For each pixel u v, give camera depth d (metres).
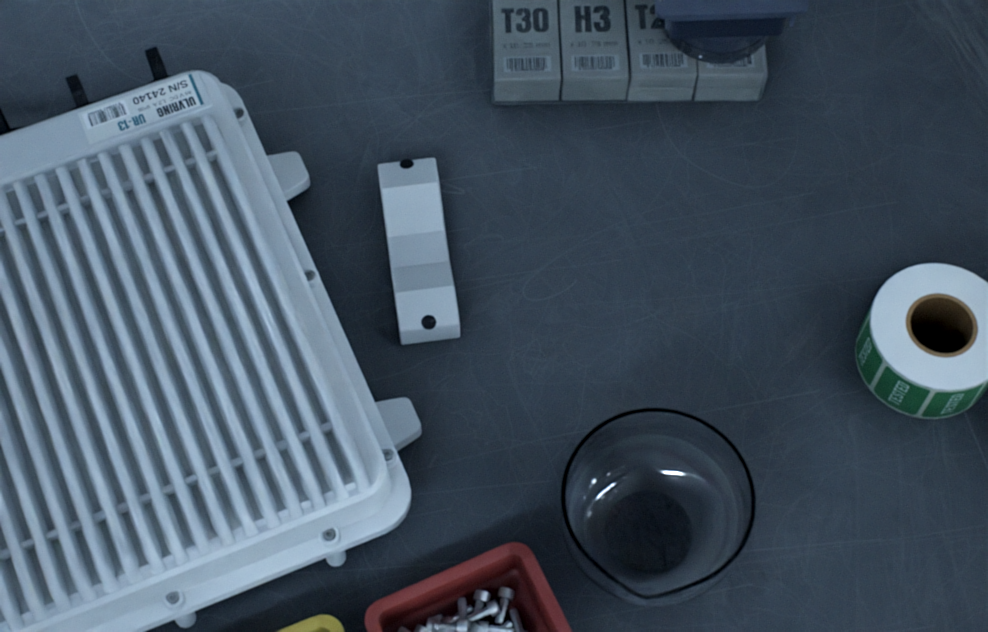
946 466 1.065
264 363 0.988
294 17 1.217
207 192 1.052
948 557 1.039
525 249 1.133
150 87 1.089
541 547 1.041
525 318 1.111
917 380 1.037
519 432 1.075
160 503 0.949
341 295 1.118
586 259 1.130
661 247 1.134
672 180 1.157
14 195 1.052
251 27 1.213
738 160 1.164
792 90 1.189
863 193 1.152
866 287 1.121
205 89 1.088
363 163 1.163
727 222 1.142
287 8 1.220
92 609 0.943
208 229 1.027
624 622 1.021
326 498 0.966
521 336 1.105
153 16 1.217
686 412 1.081
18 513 0.960
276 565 0.984
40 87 1.190
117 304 1.007
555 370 1.094
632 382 1.090
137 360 0.989
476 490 1.058
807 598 1.027
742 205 1.148
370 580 1.032
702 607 1.025
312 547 0.989
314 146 1.169
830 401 1.084
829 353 1.099
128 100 1.084
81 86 1.083
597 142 1.170
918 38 1.209
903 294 1.063
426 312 1.084
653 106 1.183
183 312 1.013
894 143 1.170
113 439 0.967
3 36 1.209
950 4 1.222
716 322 1.109
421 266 1.112
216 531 0.955
